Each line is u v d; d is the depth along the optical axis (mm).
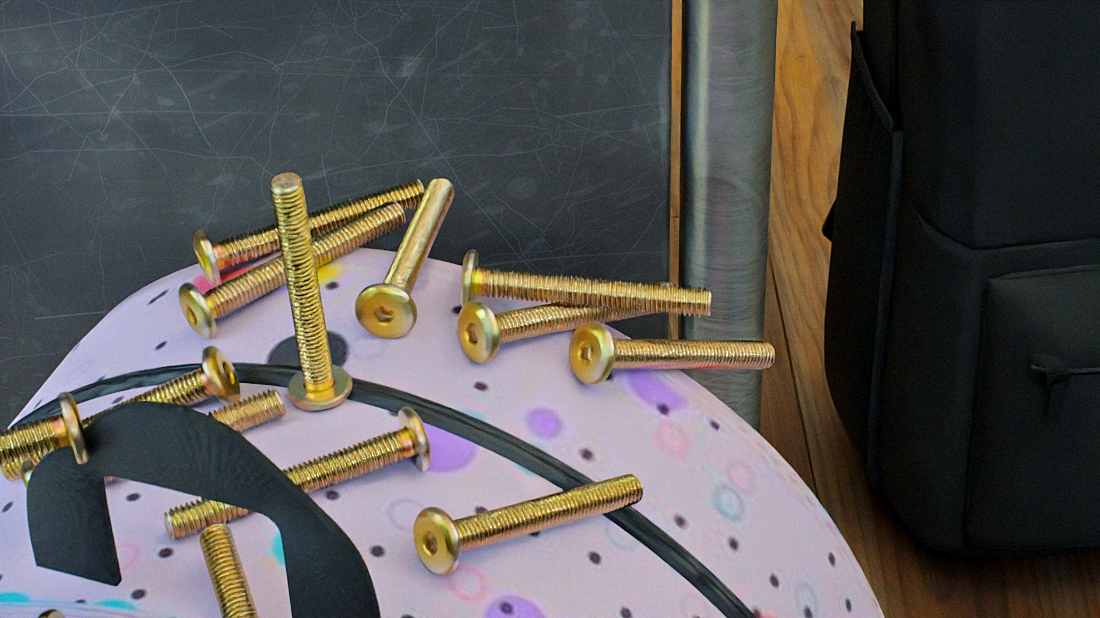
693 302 622
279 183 571
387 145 839
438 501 585
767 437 1245
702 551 613
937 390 1097
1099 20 989
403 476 589
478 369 619
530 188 855
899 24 1031
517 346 626
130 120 826
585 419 616
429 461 583
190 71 815
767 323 1312
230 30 806
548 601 577
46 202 846
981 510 1122
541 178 852
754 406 927
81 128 827
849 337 1145
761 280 889
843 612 646
